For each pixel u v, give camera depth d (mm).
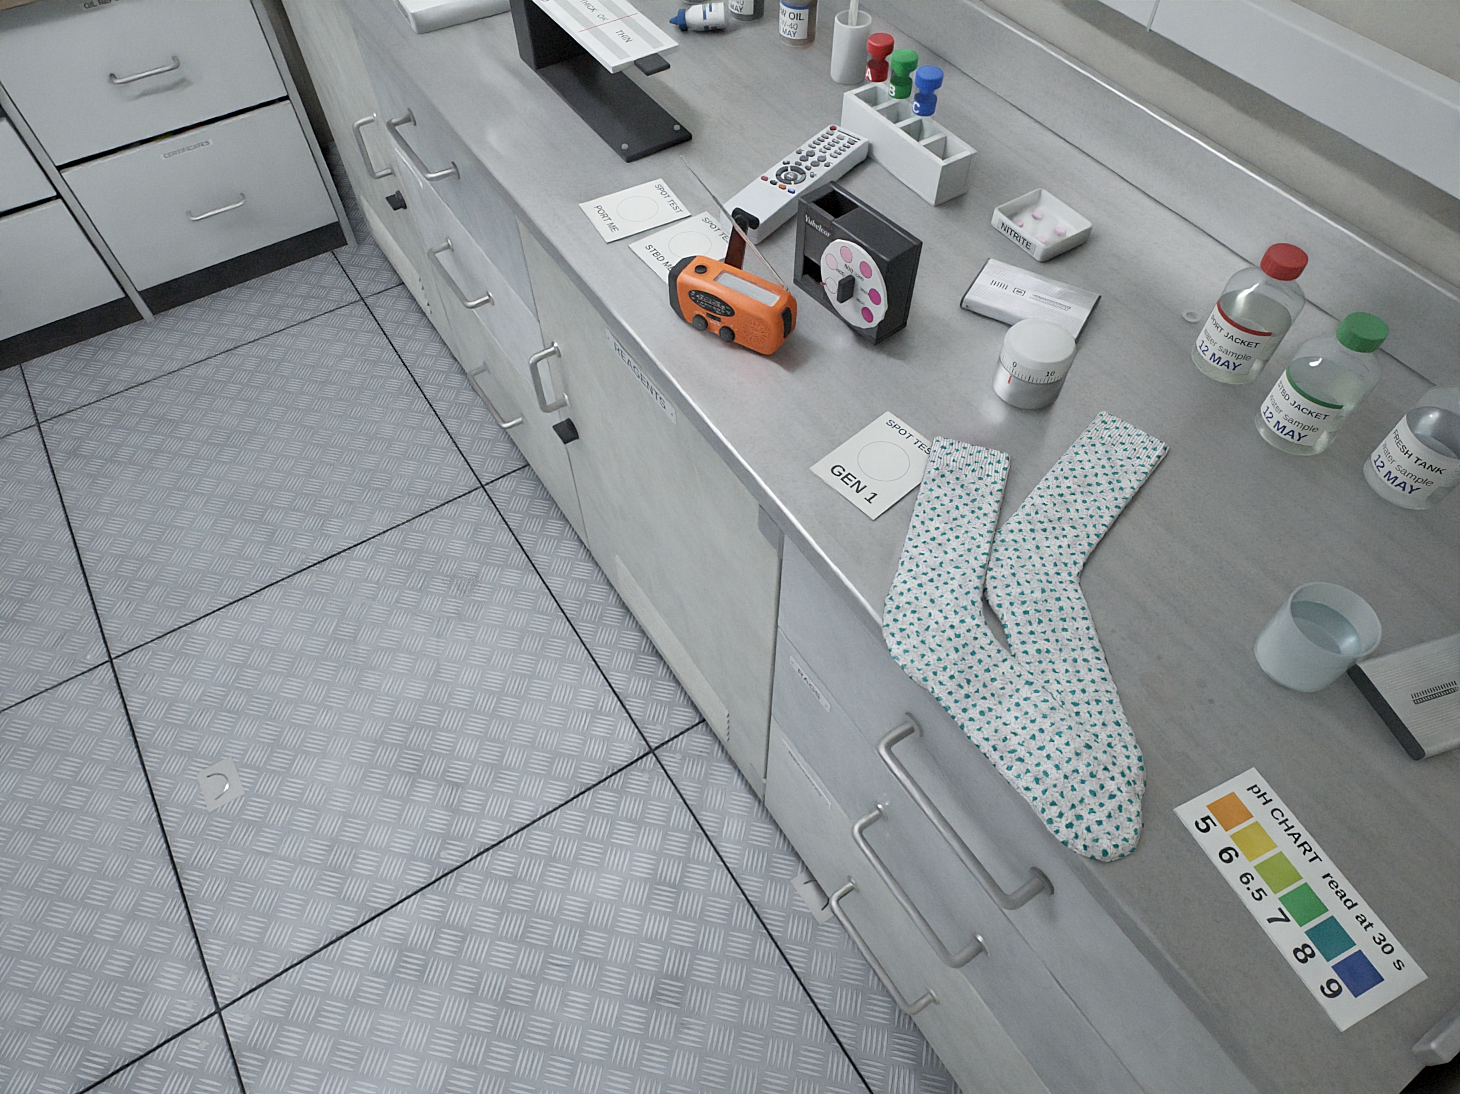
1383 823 634
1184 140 967
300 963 1433
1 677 1708
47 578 1831
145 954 1436
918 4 1192
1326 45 795
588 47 1023
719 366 886
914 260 845
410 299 2292
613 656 1726
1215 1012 569
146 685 1697
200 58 1912
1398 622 723
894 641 708
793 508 789
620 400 1133
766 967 1420
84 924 1461
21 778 1598
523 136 1106
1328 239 888
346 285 2323
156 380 2138
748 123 1119
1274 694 689
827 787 1137
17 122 1832
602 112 1120
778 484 804
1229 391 864
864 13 1127
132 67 1859
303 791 1582
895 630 713
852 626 840
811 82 1170
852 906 1298
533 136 1106
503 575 1829
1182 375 876
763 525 910
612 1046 1361
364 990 1405
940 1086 1329
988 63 1139
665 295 944
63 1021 1383
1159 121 981
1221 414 847
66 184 1953
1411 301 850
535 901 1477
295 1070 1345
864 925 1290
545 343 1319
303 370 2154
